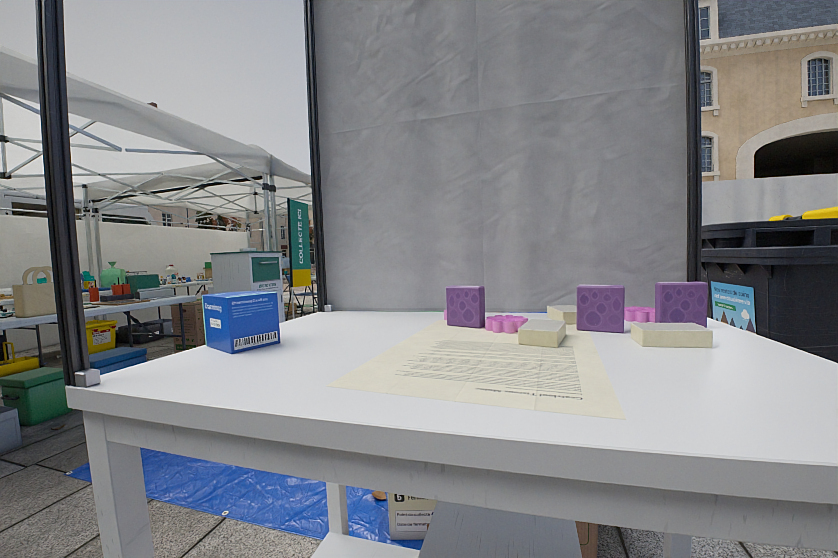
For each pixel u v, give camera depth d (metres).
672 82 0.733
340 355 0.528
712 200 2.937
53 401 2.324
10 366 3.333
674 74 0.731
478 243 0.874
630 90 0.753
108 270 4.373
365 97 0.930
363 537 1.259
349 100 0.944
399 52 0.890
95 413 0.425
